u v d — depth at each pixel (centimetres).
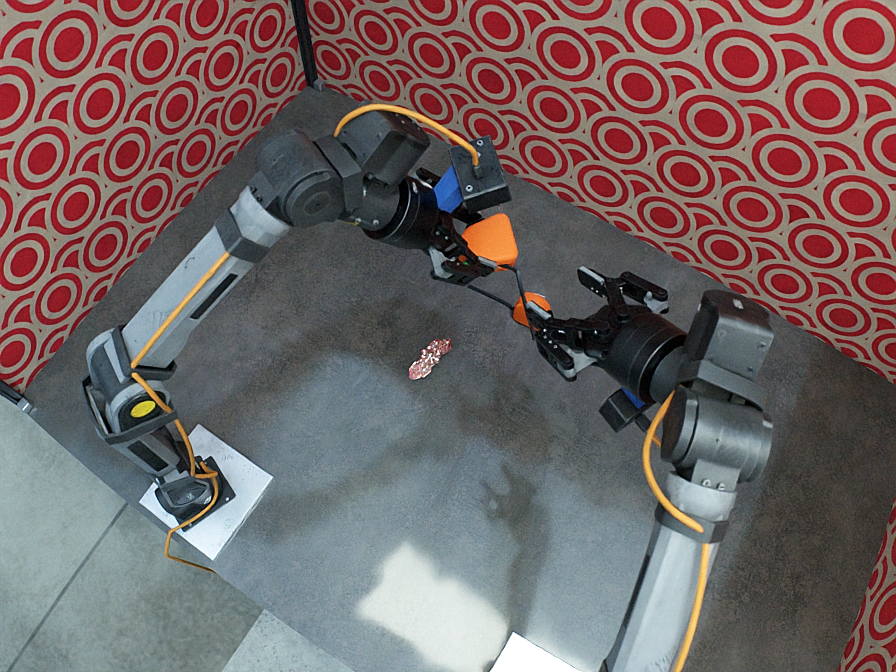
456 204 67.4
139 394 59.7
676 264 119.4
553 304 114.8
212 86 111.0
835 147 81.4
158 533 167.8
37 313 99.5
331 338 110.7
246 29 110.4
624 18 85.0
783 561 95.8
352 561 94.9
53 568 161.5
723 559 96.0
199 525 95.4
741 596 93.5
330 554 95.2
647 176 107.5
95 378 64.8
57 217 93.9
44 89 79.4
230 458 100.2
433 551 95.9
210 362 108.1
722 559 96.0
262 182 54.9
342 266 117.0
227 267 56.5
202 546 94.0
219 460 100.0
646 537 97.5
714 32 78.8
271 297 113.9
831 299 104.1
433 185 74.8
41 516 167.7
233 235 55.1
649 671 46.3
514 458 102.6
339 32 120.0
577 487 100.8
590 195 119.6
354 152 57.5
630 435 104.7
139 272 115.5
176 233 119.4
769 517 99.0
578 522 98.3
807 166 86.8
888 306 97.0
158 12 90.4
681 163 100.8
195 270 57.2
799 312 111.4
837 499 100.3
